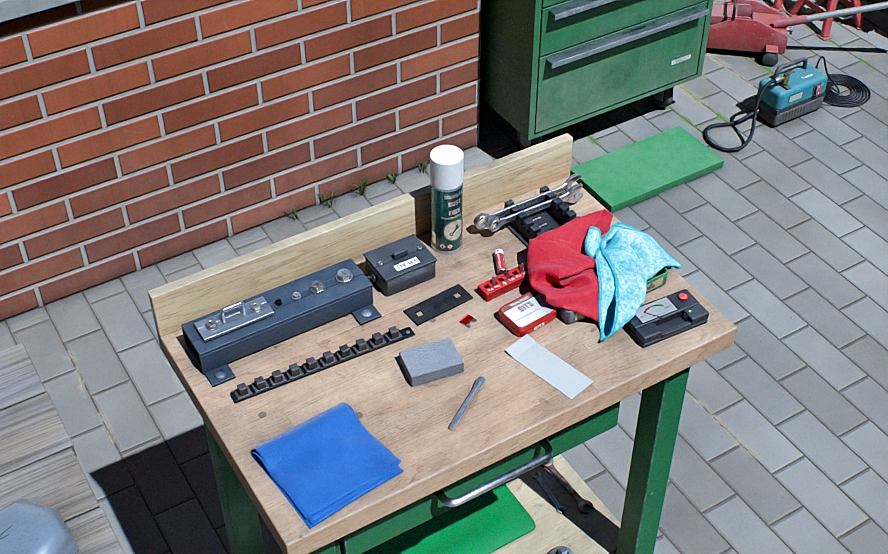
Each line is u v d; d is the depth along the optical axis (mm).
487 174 1970
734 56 3885
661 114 3645
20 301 2981
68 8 2597
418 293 1865
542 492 2365
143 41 2742
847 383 2833
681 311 1808
